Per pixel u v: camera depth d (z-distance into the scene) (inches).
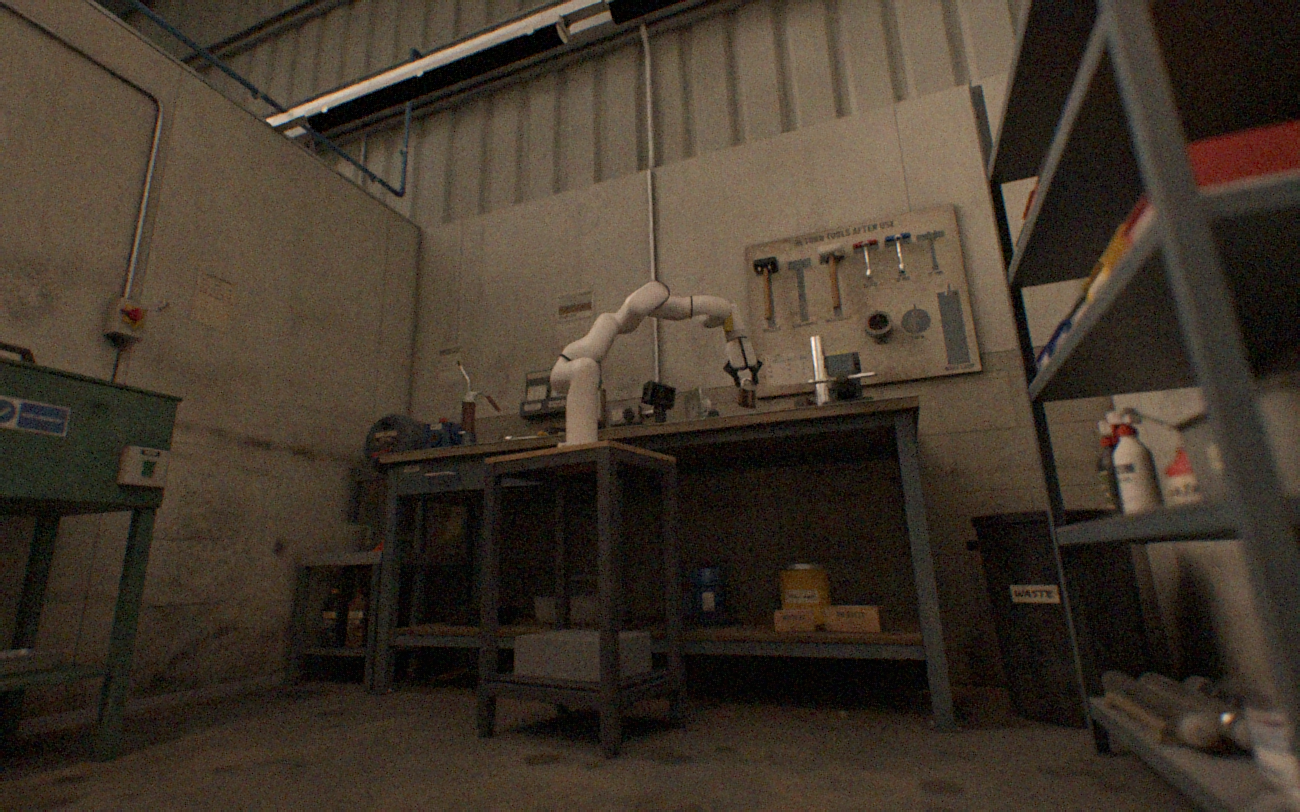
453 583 124.33
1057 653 67.52
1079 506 88.25
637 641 69.35
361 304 129.30
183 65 100.17
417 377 139.70
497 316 134.96
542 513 120.26
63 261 82.15
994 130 104.08
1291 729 25.83
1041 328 94.98
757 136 123.37
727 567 104.81
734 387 111.29
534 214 137.33
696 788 50.50
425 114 160.48
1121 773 51.60
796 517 102.39
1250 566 27.31
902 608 93.75
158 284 92.80
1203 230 29.95
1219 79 38.84
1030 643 69.58
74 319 82.50
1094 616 66.70
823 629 79.82
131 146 91.62
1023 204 99.84
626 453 68.56
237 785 53.92
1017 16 110.31
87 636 79.71
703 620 90.34
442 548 127.14
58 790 53.75
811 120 119.72
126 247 89.37
